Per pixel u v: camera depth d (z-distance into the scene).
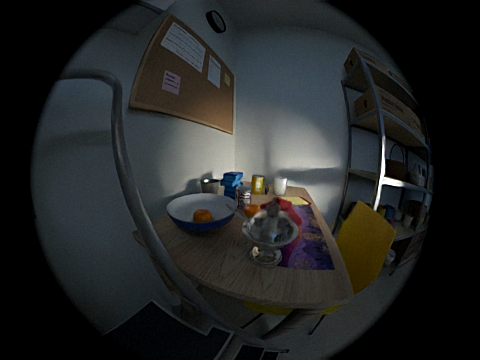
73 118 0.091
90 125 0.150
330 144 0.768
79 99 0.085
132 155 0.302
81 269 0.090
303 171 0.900
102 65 0.094
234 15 0.480
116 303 0.148
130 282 0.250
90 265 0.129
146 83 0.262
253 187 0.724
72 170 0.122
